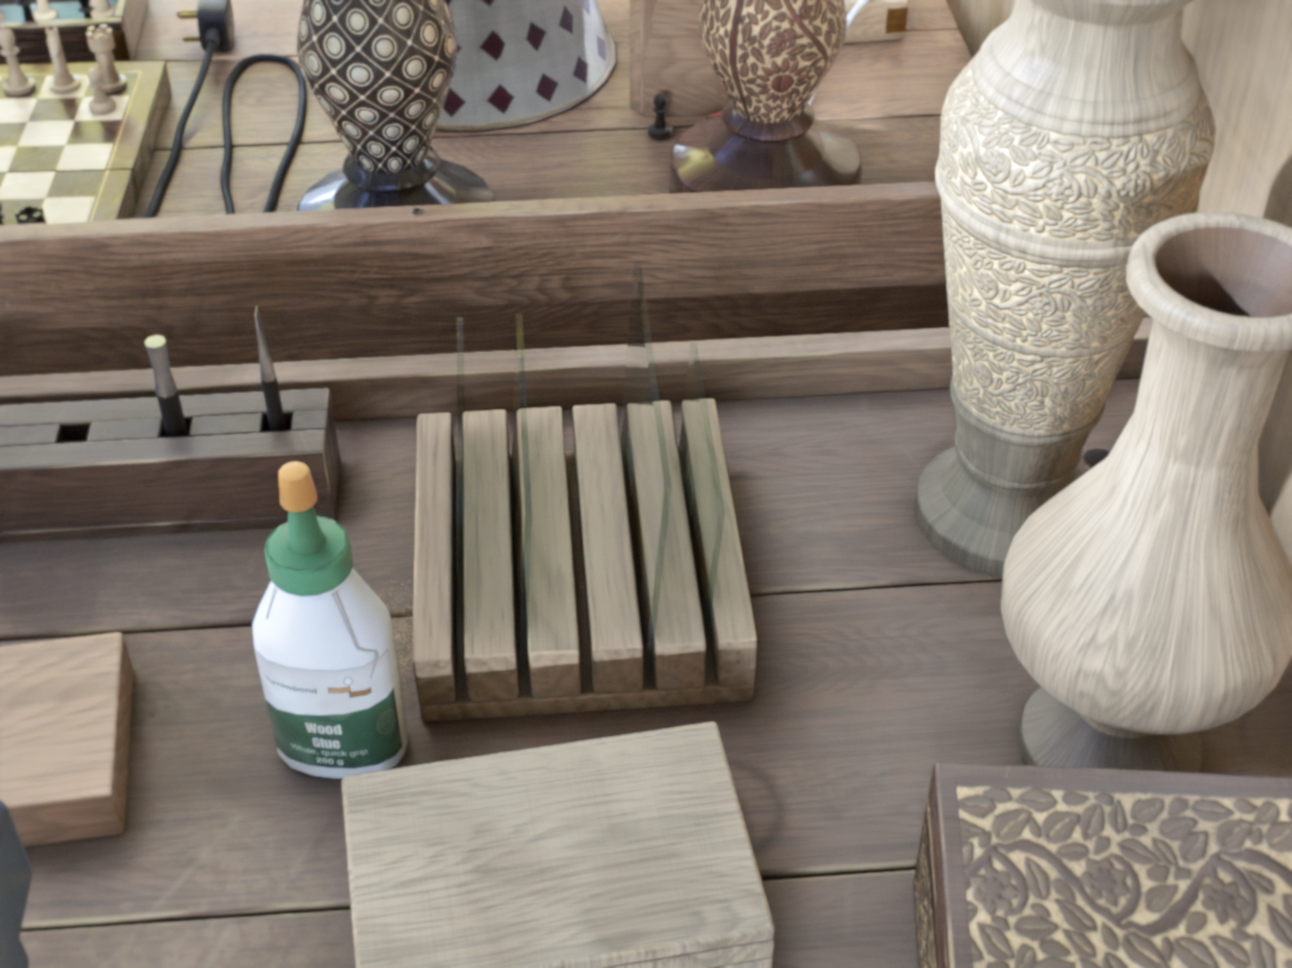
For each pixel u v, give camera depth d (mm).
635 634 778
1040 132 701
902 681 813
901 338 957
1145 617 665
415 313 1052
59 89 1262
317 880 732
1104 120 693
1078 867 639
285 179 1225
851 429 946
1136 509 660
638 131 1271
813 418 953
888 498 906
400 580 862
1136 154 698
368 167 1105
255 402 885
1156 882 634
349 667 721
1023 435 816
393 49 1030
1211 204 950
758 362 948
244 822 754
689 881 647
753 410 958
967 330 791
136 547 880
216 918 722
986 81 720
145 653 826
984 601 851
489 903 640
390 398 943
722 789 679
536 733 790
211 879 732
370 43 1025
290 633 711
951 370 962
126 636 834
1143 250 616
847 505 902
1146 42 686
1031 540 710
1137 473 656
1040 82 699
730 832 664
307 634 710
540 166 1237
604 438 877
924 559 872
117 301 1028
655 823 667
